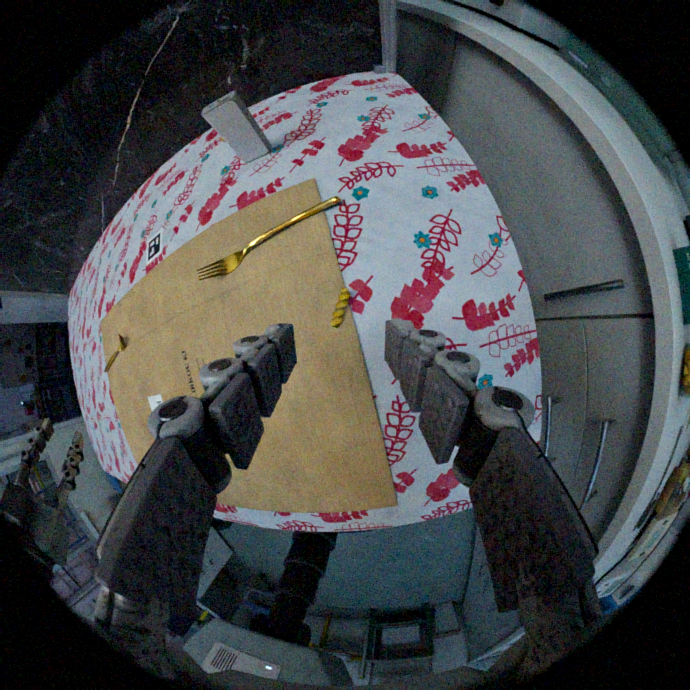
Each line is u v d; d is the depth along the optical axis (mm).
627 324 117
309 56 129
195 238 227
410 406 72
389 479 210
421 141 183
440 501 207
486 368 193
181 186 234
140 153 177
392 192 195
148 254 249
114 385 283
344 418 212
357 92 185
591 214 127
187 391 241
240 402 50
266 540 1170
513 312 185
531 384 185
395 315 203
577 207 147
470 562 955
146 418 265
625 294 112
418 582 1026
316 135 200
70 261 256
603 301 158
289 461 225
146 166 217
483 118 214
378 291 204
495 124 199
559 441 287
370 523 221
